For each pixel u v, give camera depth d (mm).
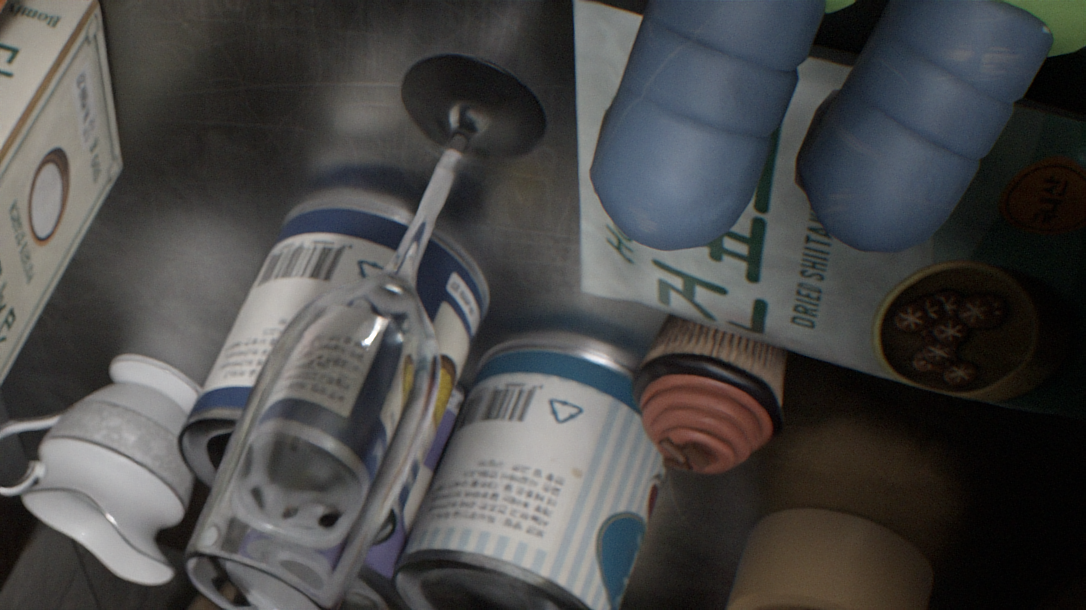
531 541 641
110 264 797
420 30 540
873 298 486
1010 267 446
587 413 663
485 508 654
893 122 114
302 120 619
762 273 507
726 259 512
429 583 691
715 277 524
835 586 680
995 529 648
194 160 679
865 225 119
